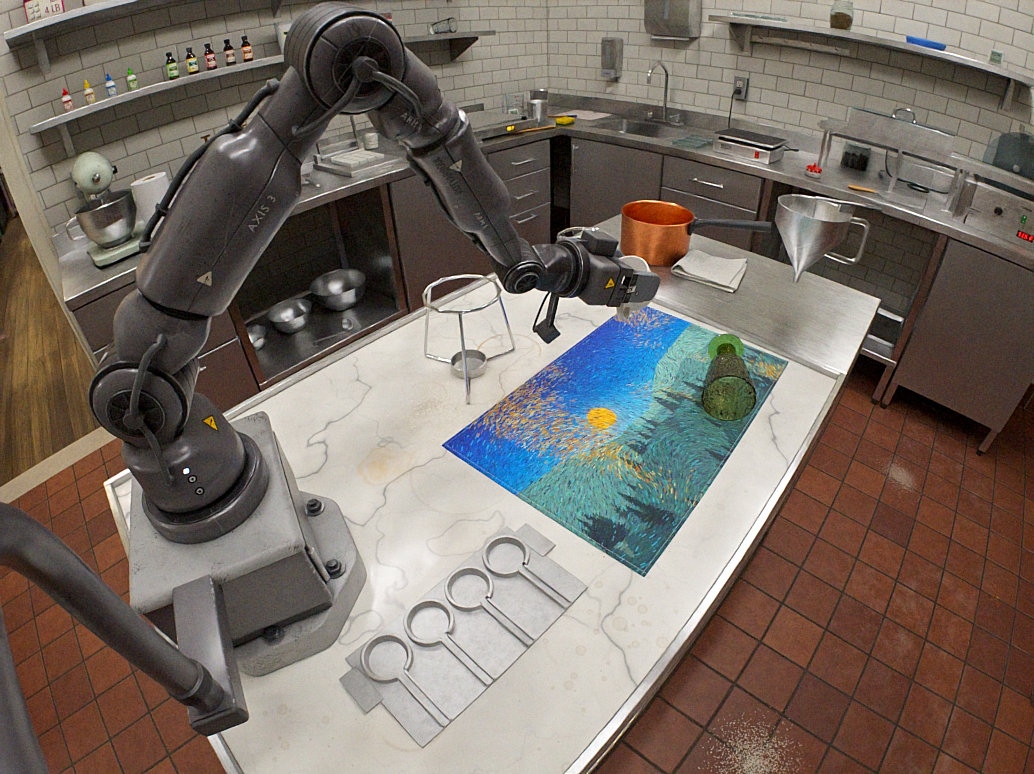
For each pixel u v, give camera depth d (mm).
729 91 2397
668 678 1240
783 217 900
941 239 1552
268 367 2018
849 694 1127
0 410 2234
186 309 323
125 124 1583
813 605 1361
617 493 661
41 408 2239
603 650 495
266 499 446
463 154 392
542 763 406
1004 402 1579
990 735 924
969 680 1069
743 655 1267
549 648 500
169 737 1071
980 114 1588
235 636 434
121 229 1391
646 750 1090
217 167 284
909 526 1539
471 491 676
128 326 311
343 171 1936
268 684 462
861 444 1878
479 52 2673
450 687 465
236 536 412
